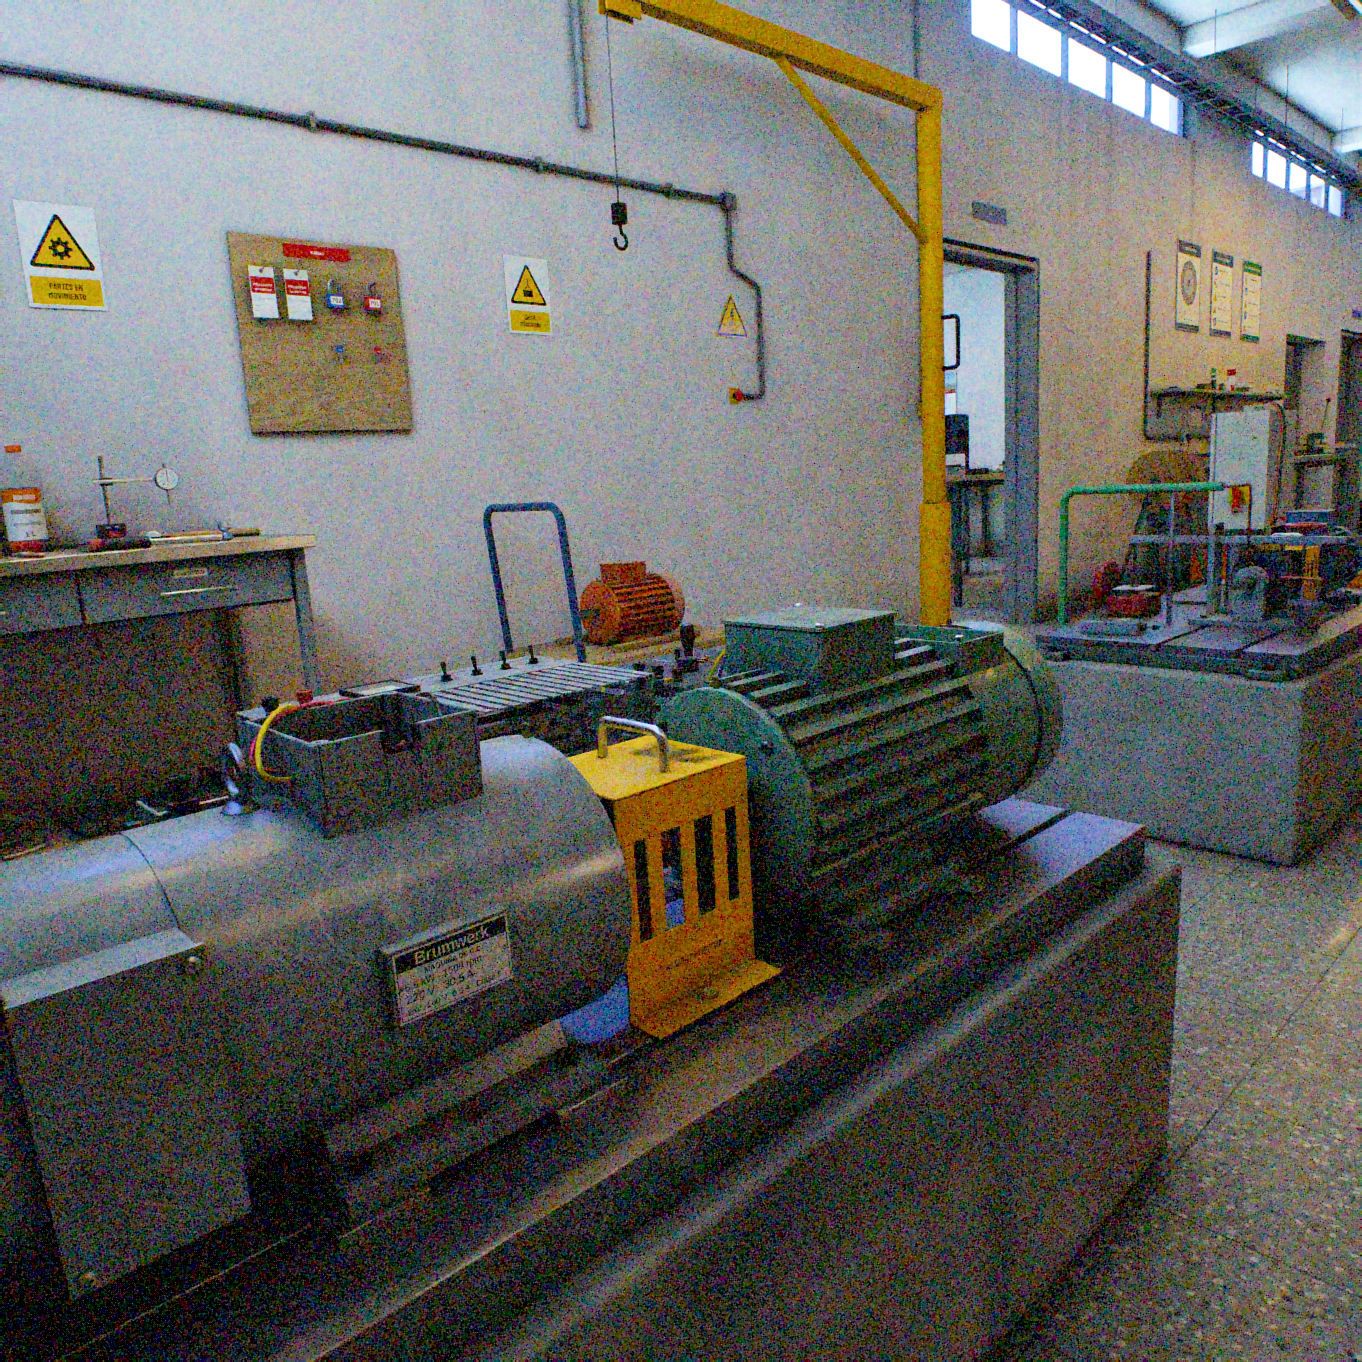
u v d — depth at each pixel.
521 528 3.504
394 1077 0.697
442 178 3.158
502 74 3.261
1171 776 2.520
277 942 0.631
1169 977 1.349
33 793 2.564
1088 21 5.384
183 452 2.727
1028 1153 1.105
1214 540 2.816
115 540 2.156
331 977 0.645
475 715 0.762
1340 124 8.830
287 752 0.713
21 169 2.398
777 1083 0.829
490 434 3.379
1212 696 2.413
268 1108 0.625
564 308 3.527
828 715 1.041
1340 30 6.786
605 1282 0.687
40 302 2.456
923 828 1.120
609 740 1.277
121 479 2.544
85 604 2.114
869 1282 0.906
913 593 5.177
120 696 2.683
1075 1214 1.218
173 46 2.594
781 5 4.093
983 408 10.301
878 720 1.073
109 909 0.597
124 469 2.631
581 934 0.780
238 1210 0.605
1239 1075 1.583
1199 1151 1.416
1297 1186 1.332
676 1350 0.732
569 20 3.411
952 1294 1.020
